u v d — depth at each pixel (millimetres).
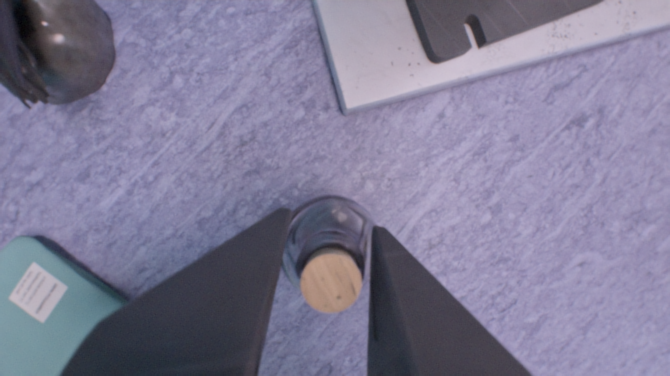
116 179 170
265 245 74
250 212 172
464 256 175
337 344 177
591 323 178
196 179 171
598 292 178
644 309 178
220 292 57
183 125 170
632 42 171
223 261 65
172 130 170
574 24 157
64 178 170
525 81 171
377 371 67
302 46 168
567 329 178
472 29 155
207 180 171
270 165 171
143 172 170
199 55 168
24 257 158
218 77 169
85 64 152
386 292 71
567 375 180
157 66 168
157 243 173
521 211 175
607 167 174
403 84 157
